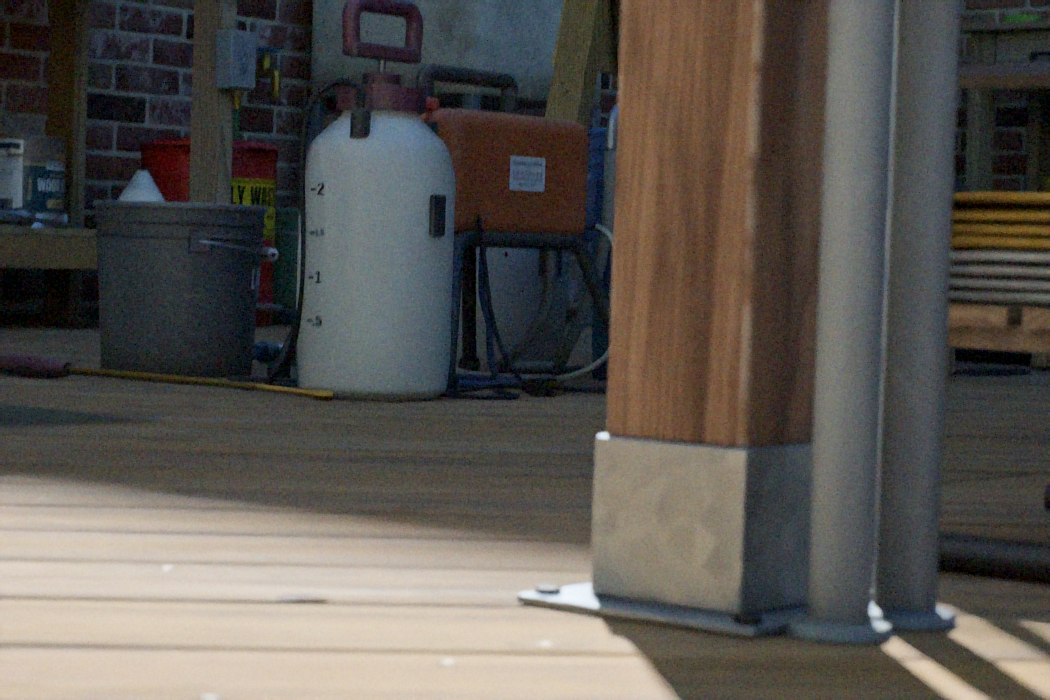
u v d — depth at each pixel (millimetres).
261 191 5260
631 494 1254
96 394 2846
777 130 1222
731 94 1216
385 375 2873
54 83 5314
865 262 1175
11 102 5352
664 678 1063
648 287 1250
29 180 5023
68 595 1247
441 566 1413
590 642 1155
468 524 1635
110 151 5591
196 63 5030
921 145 1222
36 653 1073
